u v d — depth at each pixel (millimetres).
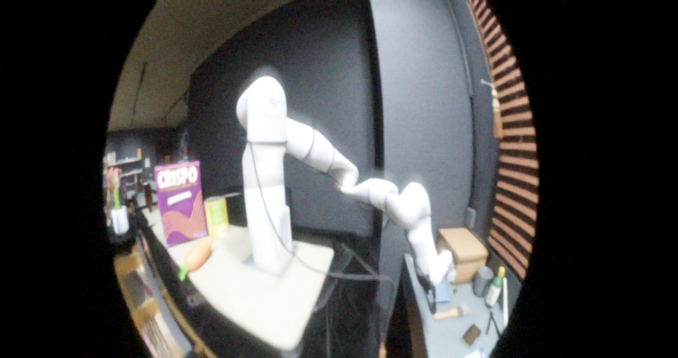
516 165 241
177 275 226
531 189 146
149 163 3496
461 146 630
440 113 655
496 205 370
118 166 1969
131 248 354
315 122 1338
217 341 135
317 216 1444
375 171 1225
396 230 818
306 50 1273
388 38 687
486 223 466
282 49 1348
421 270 310
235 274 279
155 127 3627
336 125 1282
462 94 582
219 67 1682
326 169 473
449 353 229
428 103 673
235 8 1171
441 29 552
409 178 763
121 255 267
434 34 580
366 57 1117
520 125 187
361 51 1121
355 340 160
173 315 217
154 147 3688
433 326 350
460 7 374
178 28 967
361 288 252
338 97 1244
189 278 232
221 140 1778
